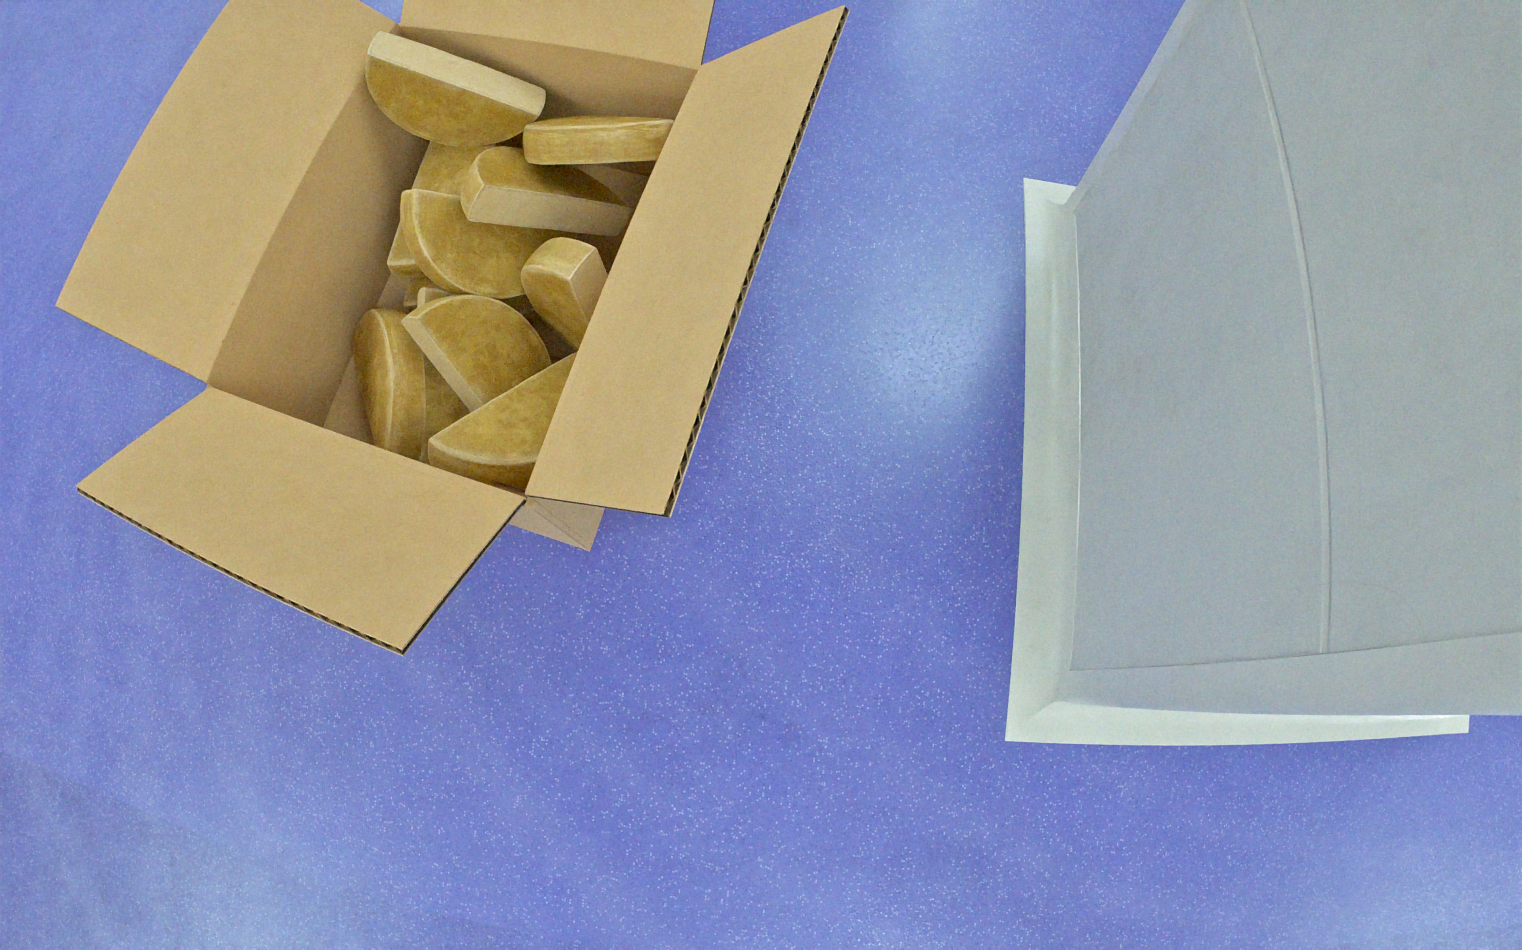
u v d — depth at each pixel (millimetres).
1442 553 213
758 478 641
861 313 671
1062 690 576
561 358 658
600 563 627
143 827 568
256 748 590
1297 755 585
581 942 560
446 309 551
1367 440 263
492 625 616
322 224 556
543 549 629
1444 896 546
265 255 502
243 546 376
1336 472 283
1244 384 366
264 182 493
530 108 571
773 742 597
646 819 583
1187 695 384
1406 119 231
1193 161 427
